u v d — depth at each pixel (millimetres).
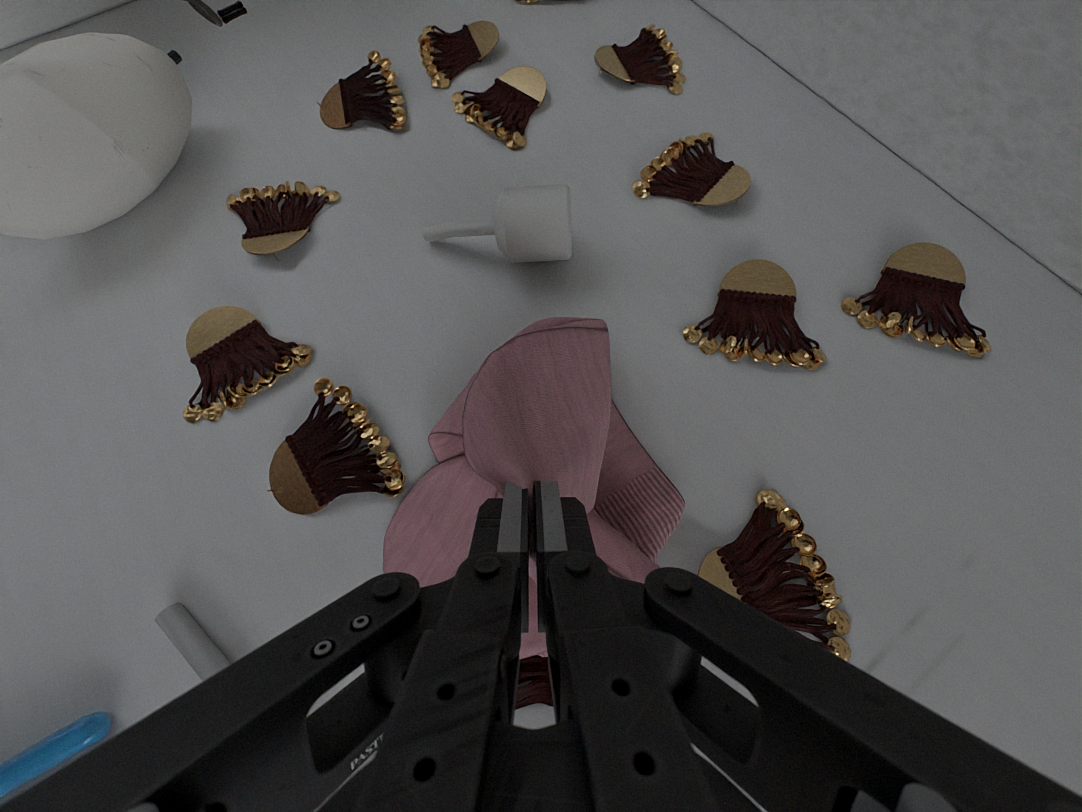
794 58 282
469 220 259
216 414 219
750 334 222
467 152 278
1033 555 182
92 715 169
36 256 263
